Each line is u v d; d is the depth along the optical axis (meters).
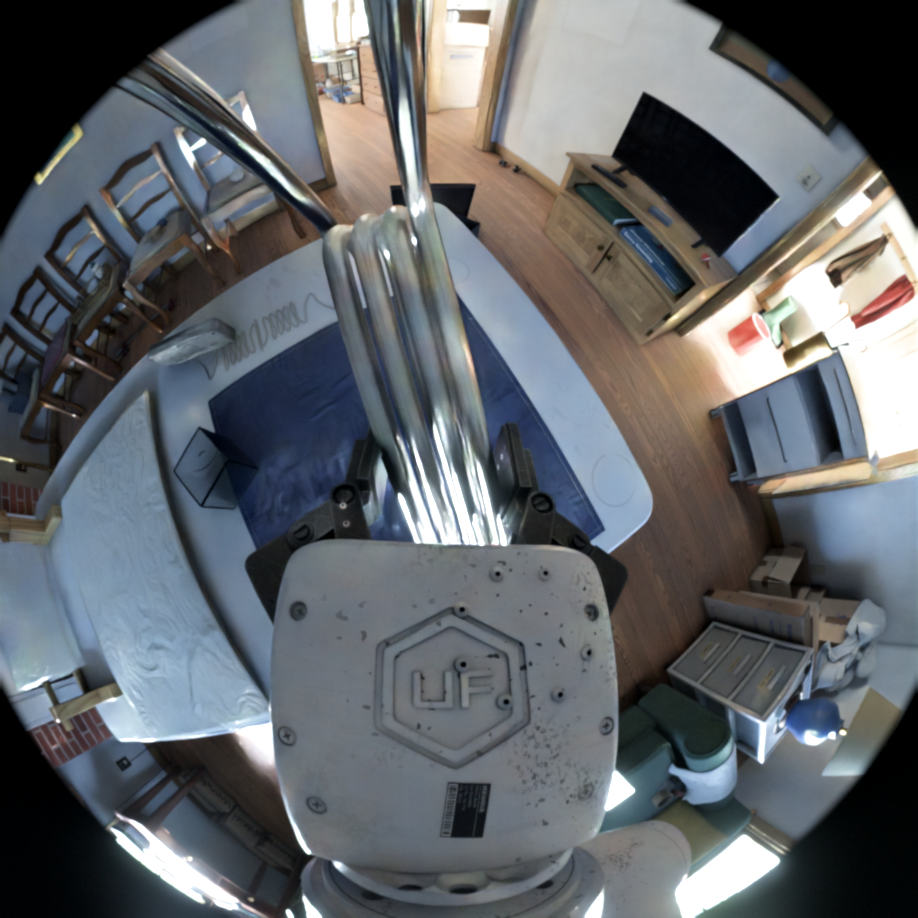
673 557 1.168
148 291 1.143
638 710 0.871
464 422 0.124
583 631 0.073
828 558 0.803
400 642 0.066
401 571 0.079
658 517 1.194
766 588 1.057
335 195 1.396
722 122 0.361
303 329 0.425
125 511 0.320
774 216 0.504
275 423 0.395
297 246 1.296
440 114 1.763
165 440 0.372
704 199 0.660
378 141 1.573
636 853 0.058
